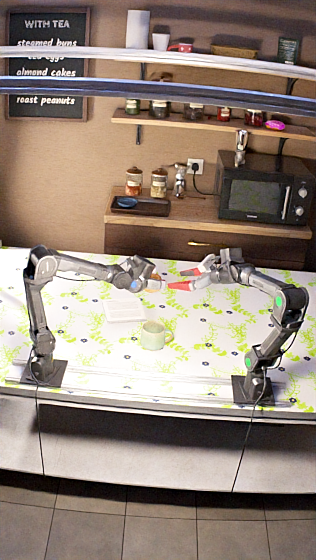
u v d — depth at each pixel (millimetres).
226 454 2059
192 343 1915
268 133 2498
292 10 2385
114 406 1660
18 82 1166
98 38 2511
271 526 1988
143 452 2047
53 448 2028
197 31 2476
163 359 1822
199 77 2597
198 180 2882
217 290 2267
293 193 2471
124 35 2500
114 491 2125
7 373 1694
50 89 1172
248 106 1165
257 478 1949
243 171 2429
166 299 2175
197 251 2637
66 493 2094
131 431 2147
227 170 2430
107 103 2685
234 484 1738
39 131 2771
